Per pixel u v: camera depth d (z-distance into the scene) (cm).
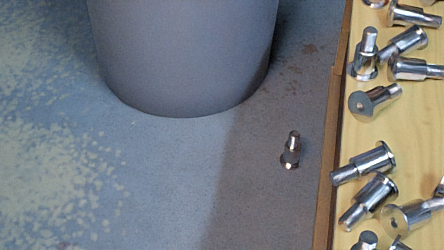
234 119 93.4
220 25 82.9
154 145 90.3
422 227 55.8
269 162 88.8
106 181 86.4
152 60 86.3
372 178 56.5
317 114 94.2
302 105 95.3
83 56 100.9
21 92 96.0
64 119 92.9
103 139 90.8
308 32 105.0
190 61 85.9
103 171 87.4
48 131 91.5
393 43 67.4
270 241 81.2
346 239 55.0
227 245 80.7
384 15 72.7
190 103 91.2
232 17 82.9
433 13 73.1
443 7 73.7
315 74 99.2
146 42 84.5
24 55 100.7
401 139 61.8
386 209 54.7
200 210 83.8
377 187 55.6
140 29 83.3
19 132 91.3
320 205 83.4
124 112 93.9
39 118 93.0
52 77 98.0
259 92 96.7
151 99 91.4
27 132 91.2
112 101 95.2
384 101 62.6
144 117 93.4
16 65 99.3
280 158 88.9
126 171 87.5
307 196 85.4
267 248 80.6
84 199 84.6
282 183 86.6
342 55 95.5
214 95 91.1
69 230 81.7
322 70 99.8
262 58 93.2
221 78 89.3
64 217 82.9
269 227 82.4
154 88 89.8
